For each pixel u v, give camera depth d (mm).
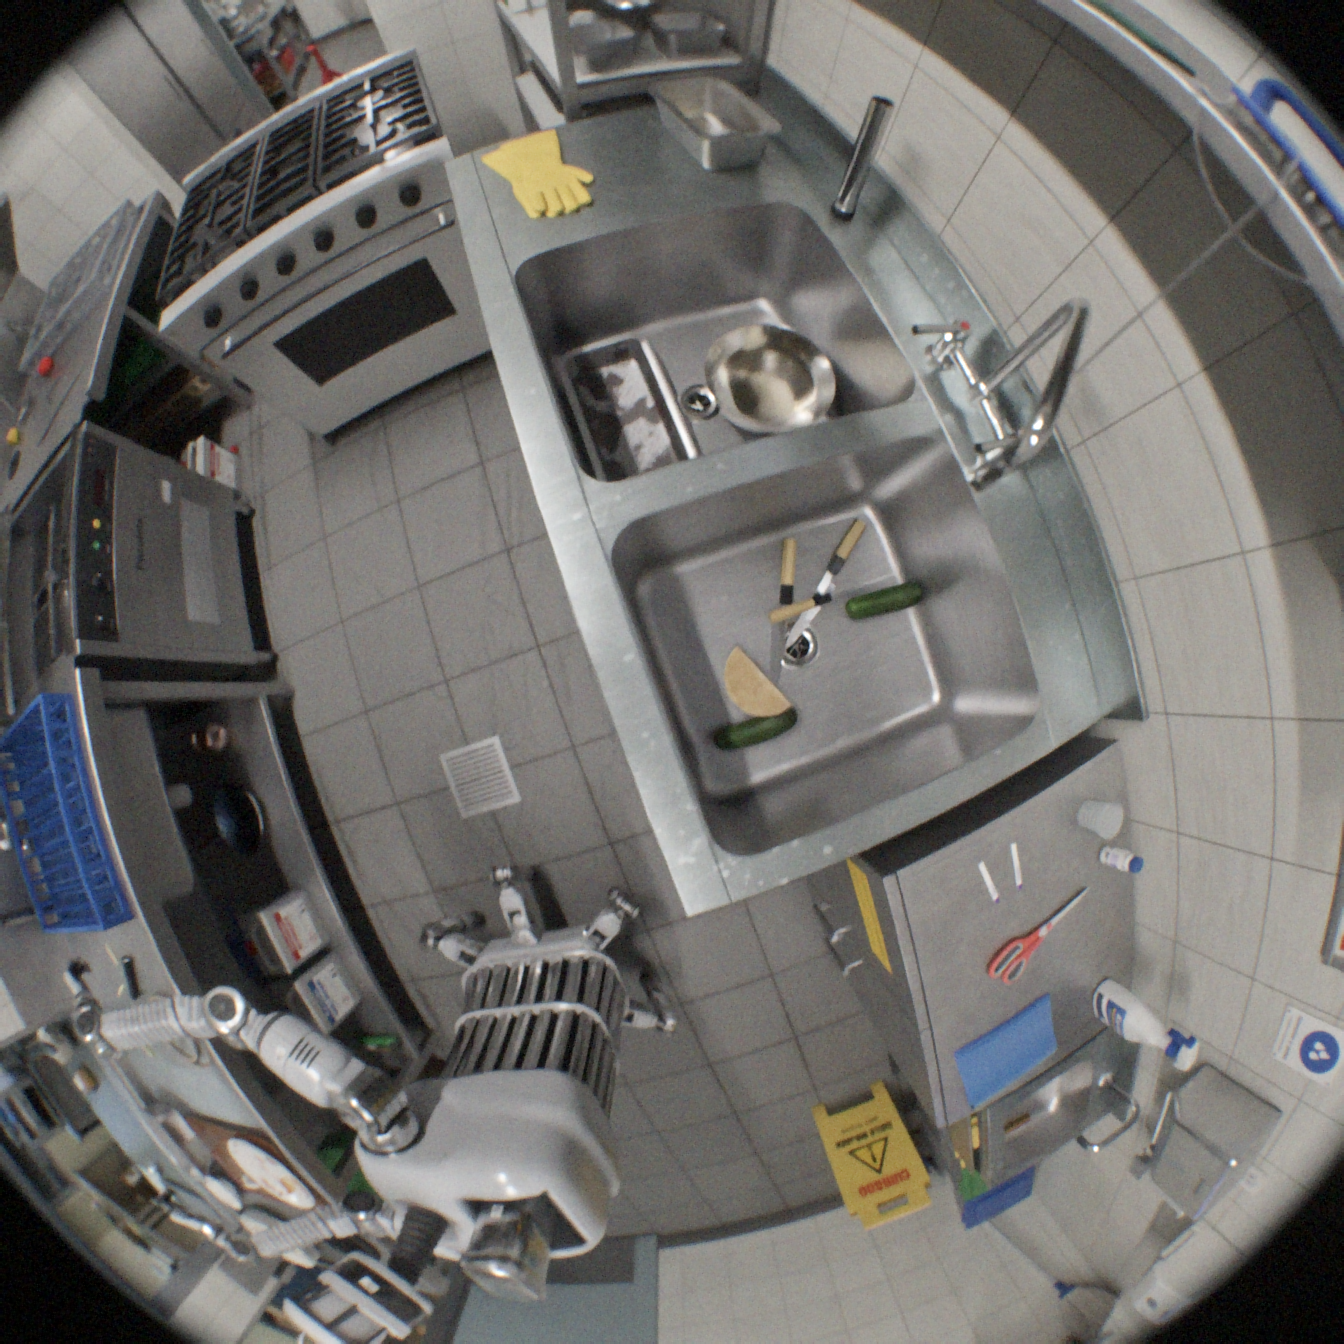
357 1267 243
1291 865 288
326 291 928
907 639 963
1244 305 215
